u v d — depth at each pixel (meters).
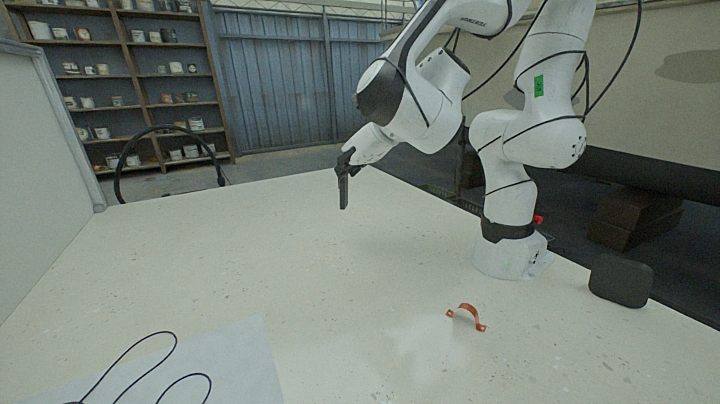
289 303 0.649
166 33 3.852
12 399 0.465
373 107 0.413
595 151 1.602
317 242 0.892
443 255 0.807
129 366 0.513
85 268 0.799
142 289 0.709
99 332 0.587
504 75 1.794
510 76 1.758
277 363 0.511
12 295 0.660
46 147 0.928
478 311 0.611
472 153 3.291
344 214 1.075
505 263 0.696
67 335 0.583
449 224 0.977
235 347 0.544
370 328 0.577
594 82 1.374
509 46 1.671
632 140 1.338
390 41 3.099
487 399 0.444
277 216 1.075
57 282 0.744
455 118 0.449
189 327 0.593
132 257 0.844
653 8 1.094
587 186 3.250
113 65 3.855
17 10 3.251
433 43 2.278
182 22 4.050
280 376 0.488
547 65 0.556
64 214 0.940
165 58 4.086
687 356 0.501
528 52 0.581
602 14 1.228
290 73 5.159
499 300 0.639
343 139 5.959
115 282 0.737
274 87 5.080
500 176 0.659
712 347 0.516
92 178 1.135
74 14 3.530
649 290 0.571
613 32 1.231
